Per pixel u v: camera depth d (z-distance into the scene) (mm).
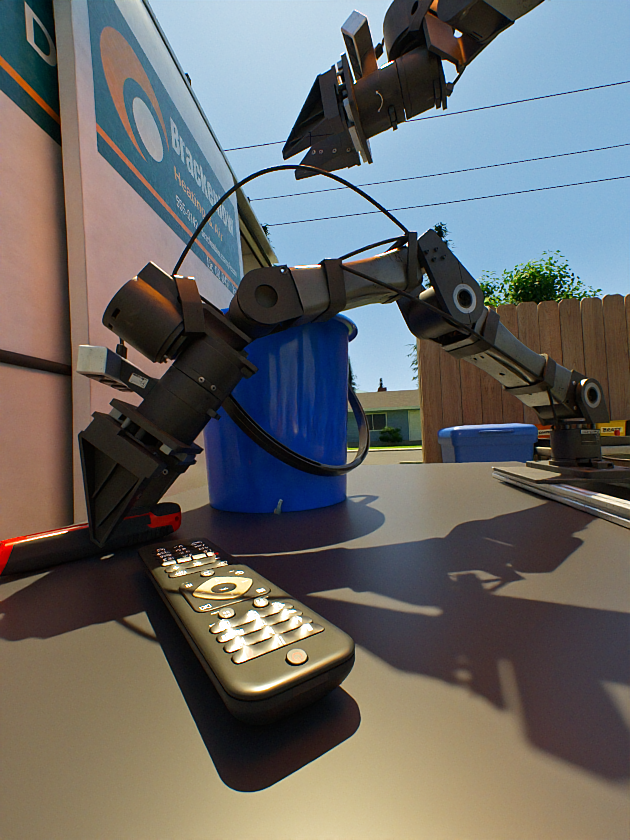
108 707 136
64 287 833
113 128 944
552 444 582
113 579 265
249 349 475
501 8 357
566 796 96
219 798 100
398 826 91
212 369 344
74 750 117
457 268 451
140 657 167
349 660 131
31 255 753
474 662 154
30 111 781
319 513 463
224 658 130
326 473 483
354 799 98
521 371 511
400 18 444
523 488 586
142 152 1072
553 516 398
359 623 189
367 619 193
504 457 2122
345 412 550
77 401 796
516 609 197
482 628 180
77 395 796
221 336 393
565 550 287
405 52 453
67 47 826
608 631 172
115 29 999
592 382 538
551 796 97
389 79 440
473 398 2777
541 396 538
